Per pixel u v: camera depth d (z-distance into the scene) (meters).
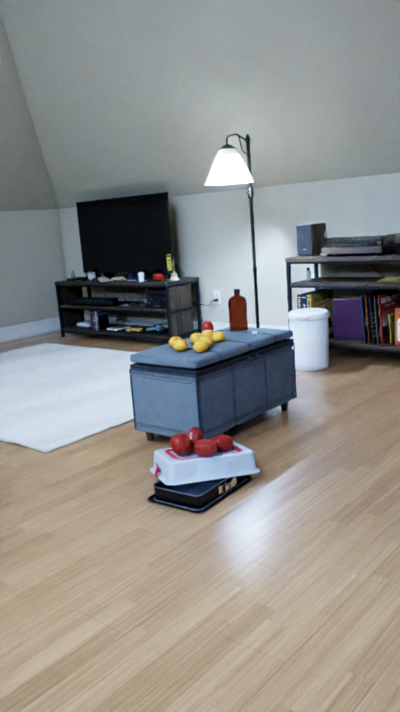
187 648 1.537
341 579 1.778
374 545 1.945
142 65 4.200
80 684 1.440
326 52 3.583
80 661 1.517
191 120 4.523
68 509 2.353
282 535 2.048
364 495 2.291
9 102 4.928
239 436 3.006
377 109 3.822
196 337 3.012
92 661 1.514
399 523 2.069
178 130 4.675
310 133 4.212
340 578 1.784
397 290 4.296
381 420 3.085
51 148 5.510
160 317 5.899
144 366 2.903
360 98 3.793
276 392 3.211
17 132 5.248
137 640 1.580
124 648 1.553
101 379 4.309
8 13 4.205
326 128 4.118
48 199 6.254
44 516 2.309
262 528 2.104
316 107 3.985
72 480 2.623
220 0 3.522
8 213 6.049
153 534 2.117
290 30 3.536
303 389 3.728
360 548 1.934
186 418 2.803
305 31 3.506
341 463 2.596
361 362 4.280
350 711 1.305
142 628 1.626
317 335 4.094
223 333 3.029
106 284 5.596
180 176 5.196
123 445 2.998
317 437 2.917
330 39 3.495
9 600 1.792
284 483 2.444
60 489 2.540
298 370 4.184
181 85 4.239
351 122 3.993
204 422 2.792
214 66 3.981
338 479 2.444
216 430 2.863
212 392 2.816
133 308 5.456
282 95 3.997
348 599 1.684
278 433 3.008
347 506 2.215
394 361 4.241
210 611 1.676
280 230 4.908
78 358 5.065
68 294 6.158
